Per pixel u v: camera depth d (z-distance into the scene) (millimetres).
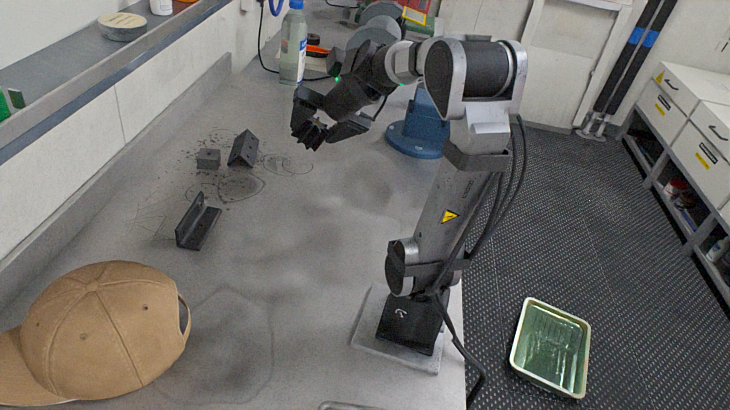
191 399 595
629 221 2752
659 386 1864
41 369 540
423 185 1054
